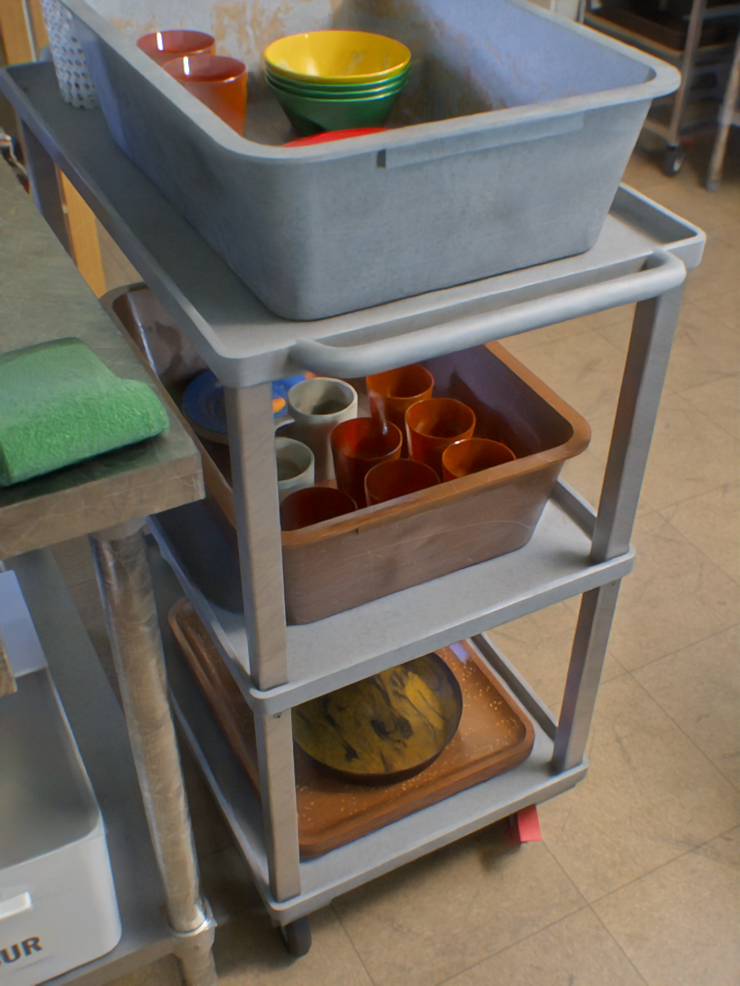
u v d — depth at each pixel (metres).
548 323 0.821
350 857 1.307
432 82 1.141
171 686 1.508
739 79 3.025
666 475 2.169
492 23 1.037
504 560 1.181
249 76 1.183
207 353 0.793
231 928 1.408
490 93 1.059
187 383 1.408
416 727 1.429
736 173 3.356
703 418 2.326
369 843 1.323
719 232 3.032
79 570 1.922
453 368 1.302
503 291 0.848
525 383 1.179
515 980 1.362
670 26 3.320
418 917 1.425
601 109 0.835
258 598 0.930
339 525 0.989
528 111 0.790
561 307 0.820
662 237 0.972
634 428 1.047
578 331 2.598
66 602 1.508
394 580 1.115
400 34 1.176
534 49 0.991
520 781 1.397
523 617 1.855
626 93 0.824
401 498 1.021
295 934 1.321
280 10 1.167
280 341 0.824
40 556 1.579
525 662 1.775
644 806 1.565
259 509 0.870
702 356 2.521
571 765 1.388
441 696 1.466
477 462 1.291
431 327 0.786
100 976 1.116
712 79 3.791
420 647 1.066
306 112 1.084
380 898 1.445
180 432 0.748
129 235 0.908
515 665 1.770
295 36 1.147
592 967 1.378
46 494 0.693
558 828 1.534
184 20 1.124
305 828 1.309
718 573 1.950
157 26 1.114
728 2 3.550
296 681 1.013
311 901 1.249
